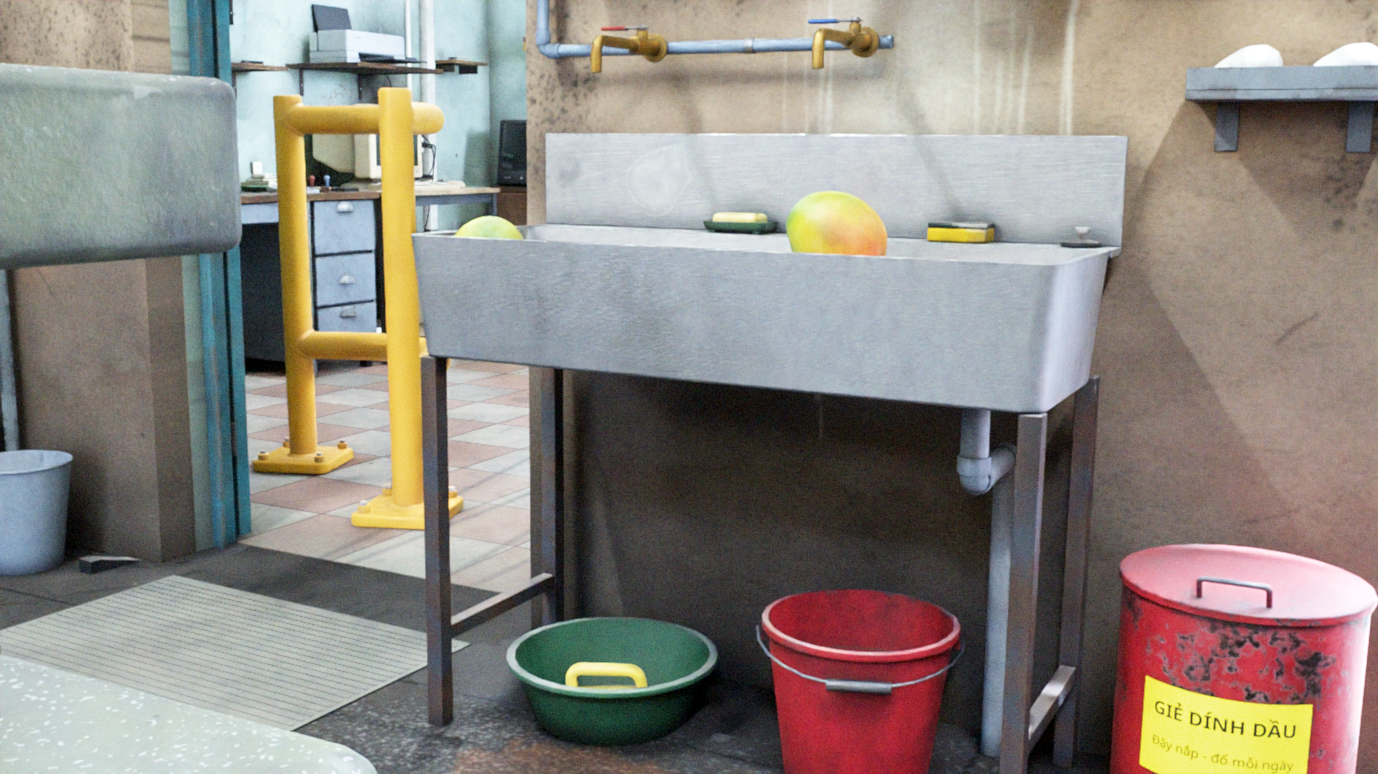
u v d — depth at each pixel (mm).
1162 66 1969
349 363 5992
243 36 5898
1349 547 1948
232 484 3232
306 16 6221
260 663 2490
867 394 1806
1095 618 2130
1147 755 1748
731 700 2356
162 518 3083
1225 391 1994
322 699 2331
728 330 1880
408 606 2820
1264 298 1951
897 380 1782
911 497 2241
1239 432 1993
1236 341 1977
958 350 1735
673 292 1907
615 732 2156
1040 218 2048
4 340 3149
